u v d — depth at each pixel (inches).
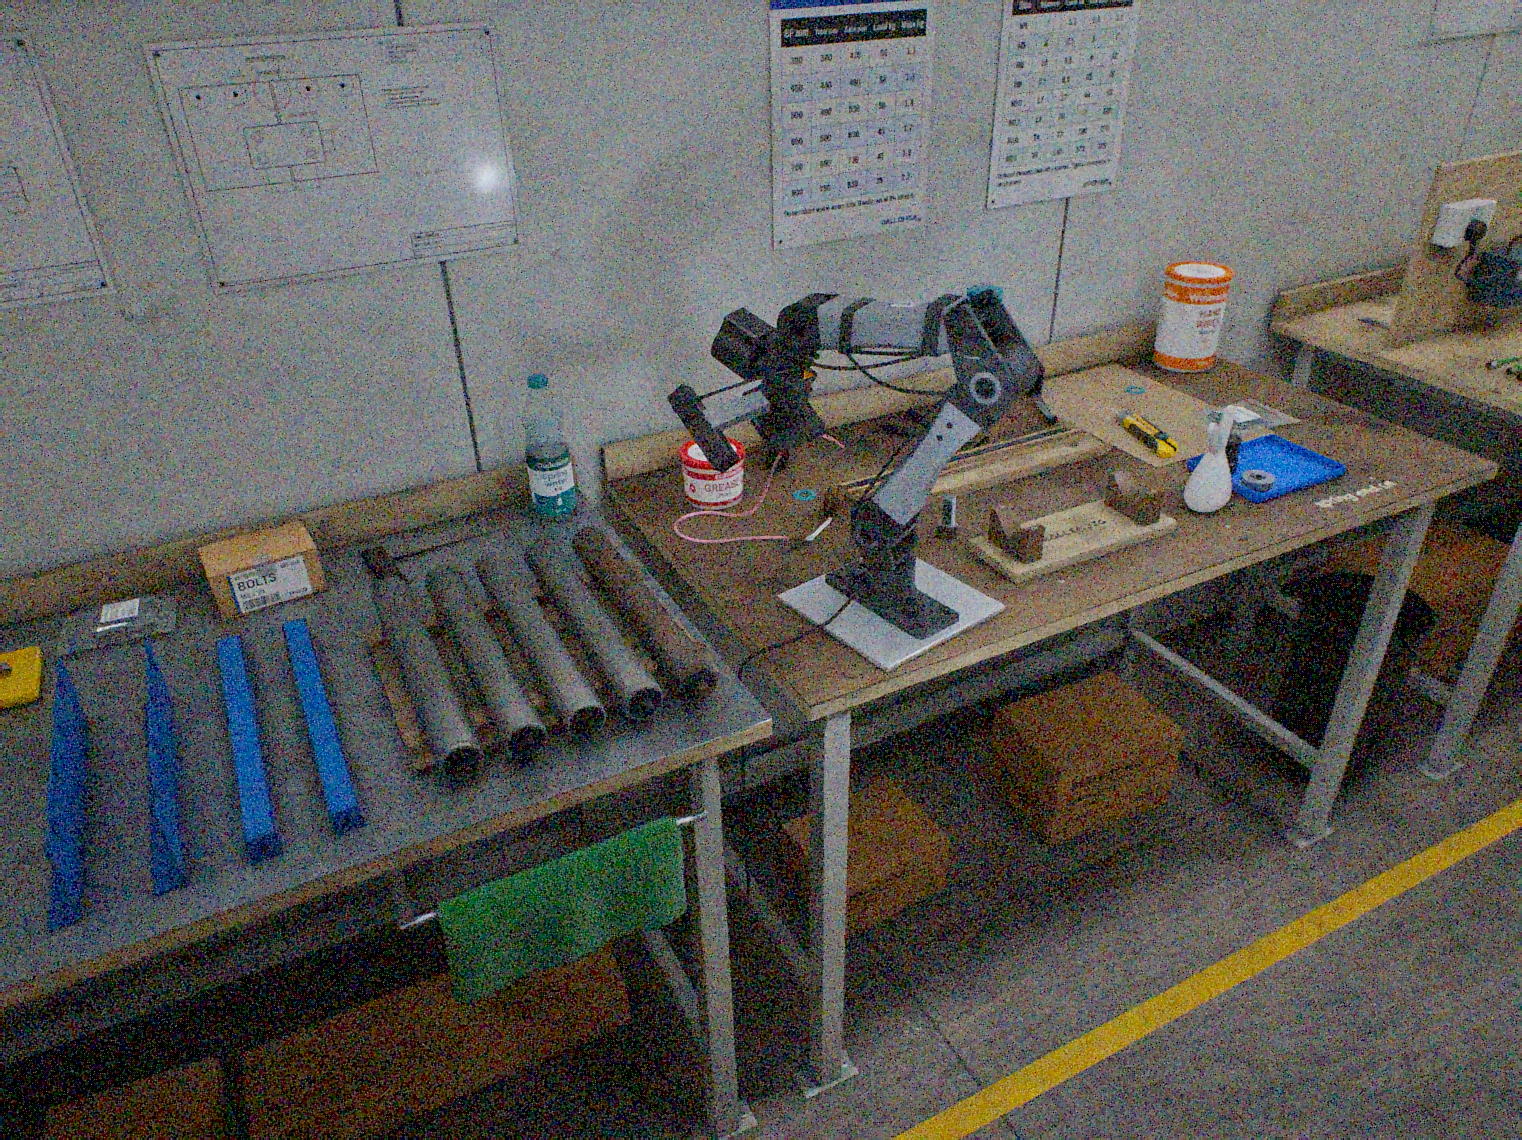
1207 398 79.98
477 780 46.40
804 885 82.39
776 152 66.44
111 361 55.16
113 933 39.81
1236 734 99.04
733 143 65.05
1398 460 70.38
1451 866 84.94
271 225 55.55
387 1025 69.70
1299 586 117.49
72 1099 70.99
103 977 71.46
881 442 74.85
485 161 58.90
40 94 48.85
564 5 57.27
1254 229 88.97
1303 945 78.87
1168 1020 73.86
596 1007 72.46
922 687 96.27
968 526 64.35
